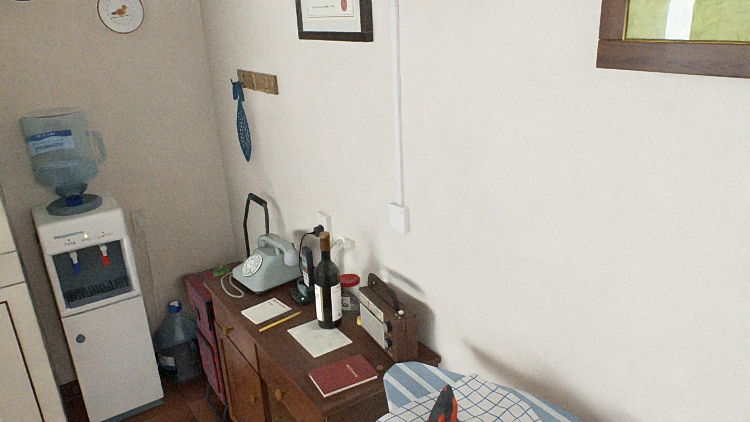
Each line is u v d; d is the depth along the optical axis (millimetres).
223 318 1980
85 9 2276
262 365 1711
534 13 1027
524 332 1248
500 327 1312
